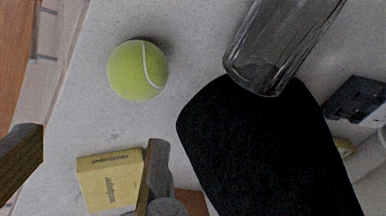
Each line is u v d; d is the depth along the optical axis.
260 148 0.352
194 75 0.421
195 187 0.643
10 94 1.447
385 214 0.616
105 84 0.398
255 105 0.379
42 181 0.511
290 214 0.318
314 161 0.348
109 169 0.481
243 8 0.365
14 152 0.160
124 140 0.485
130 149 0.502
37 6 0.708
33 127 0.180
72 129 0.443
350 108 0.512
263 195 0.336
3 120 1.544
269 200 0.331
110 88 0.405
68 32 0.569
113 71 0.327
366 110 0.526
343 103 0.498
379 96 0.523
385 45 0.466
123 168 0.488
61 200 0.562
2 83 1.398
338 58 0.463
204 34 0.378
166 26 0.358
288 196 0.325
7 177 0.156
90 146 0.477
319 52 0.445
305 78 0.478
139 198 0.139
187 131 0.437
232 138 0.372
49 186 0.524
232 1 0.355
